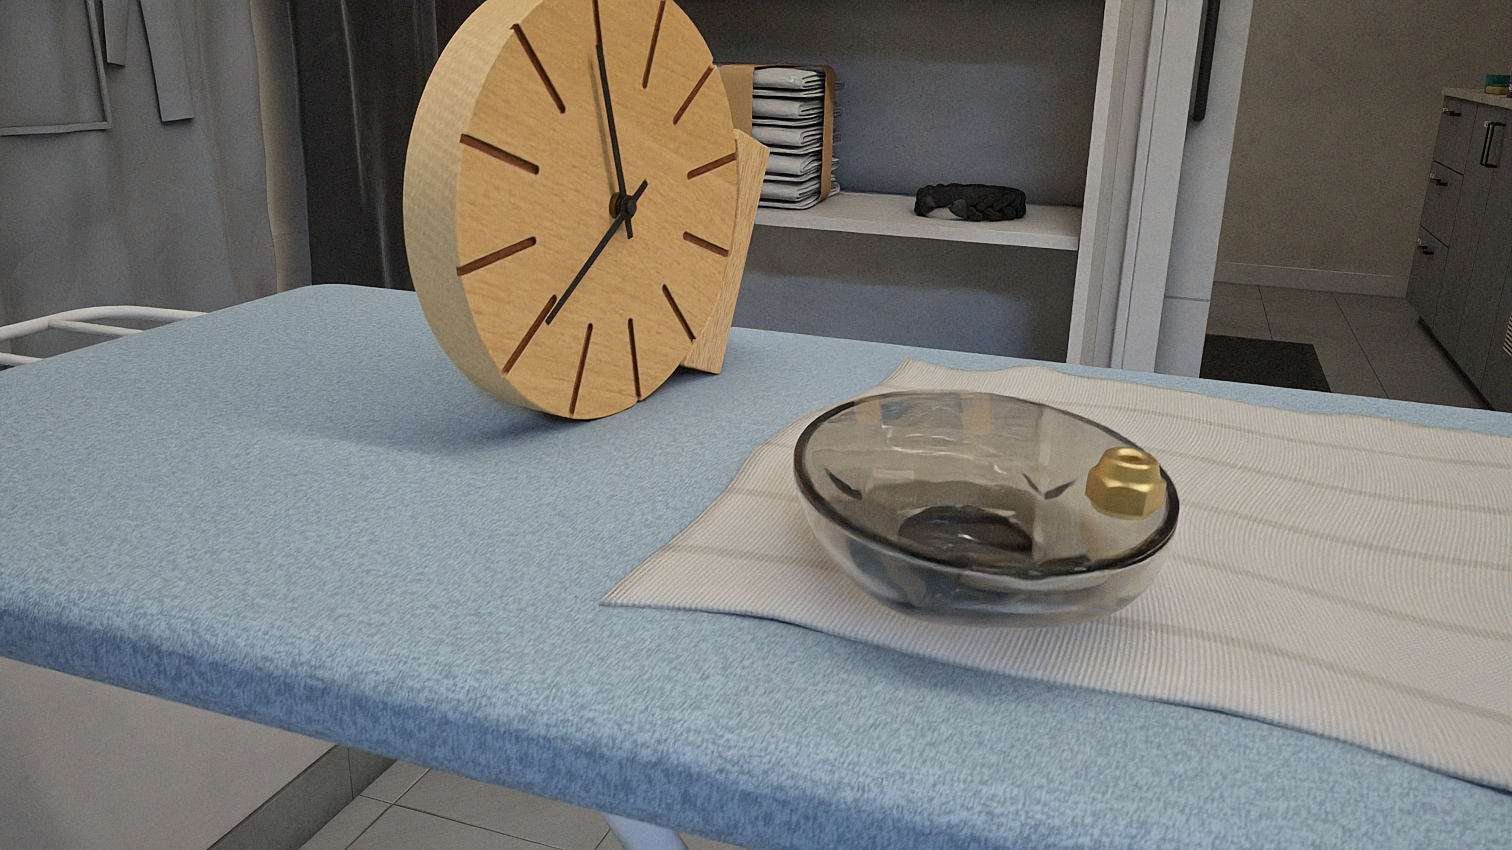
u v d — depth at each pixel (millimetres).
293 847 1535
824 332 2058
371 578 340
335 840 1567
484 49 400
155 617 319
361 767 1656
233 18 1157
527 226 424
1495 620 331
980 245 1925
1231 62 1875
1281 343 4289
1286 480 433
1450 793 255
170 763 1323
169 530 368
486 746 287
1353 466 448
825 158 1779
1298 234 5238
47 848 1178
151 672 320
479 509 390
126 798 1268
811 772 262
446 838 1578
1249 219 5287
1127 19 1626
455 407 493
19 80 952
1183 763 263
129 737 1262
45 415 469
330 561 350
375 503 393
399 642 306
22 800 1143
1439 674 301
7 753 1121
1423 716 281
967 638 312
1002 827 248
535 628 315
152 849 1313
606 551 362
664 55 471
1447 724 278
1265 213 5258
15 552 350
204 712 1363
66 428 455
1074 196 1854
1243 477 435
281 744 1500
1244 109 5166
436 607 324
